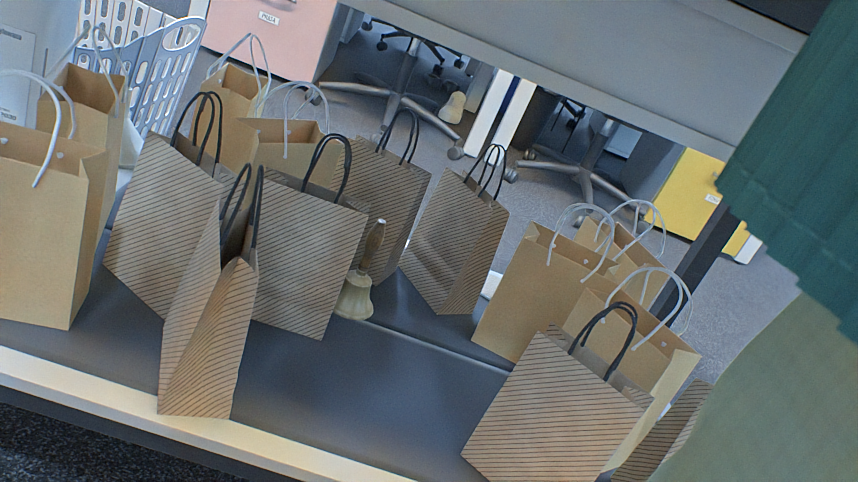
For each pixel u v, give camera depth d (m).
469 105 3.186
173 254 0.885
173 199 0.879
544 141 3.298
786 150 0.363
